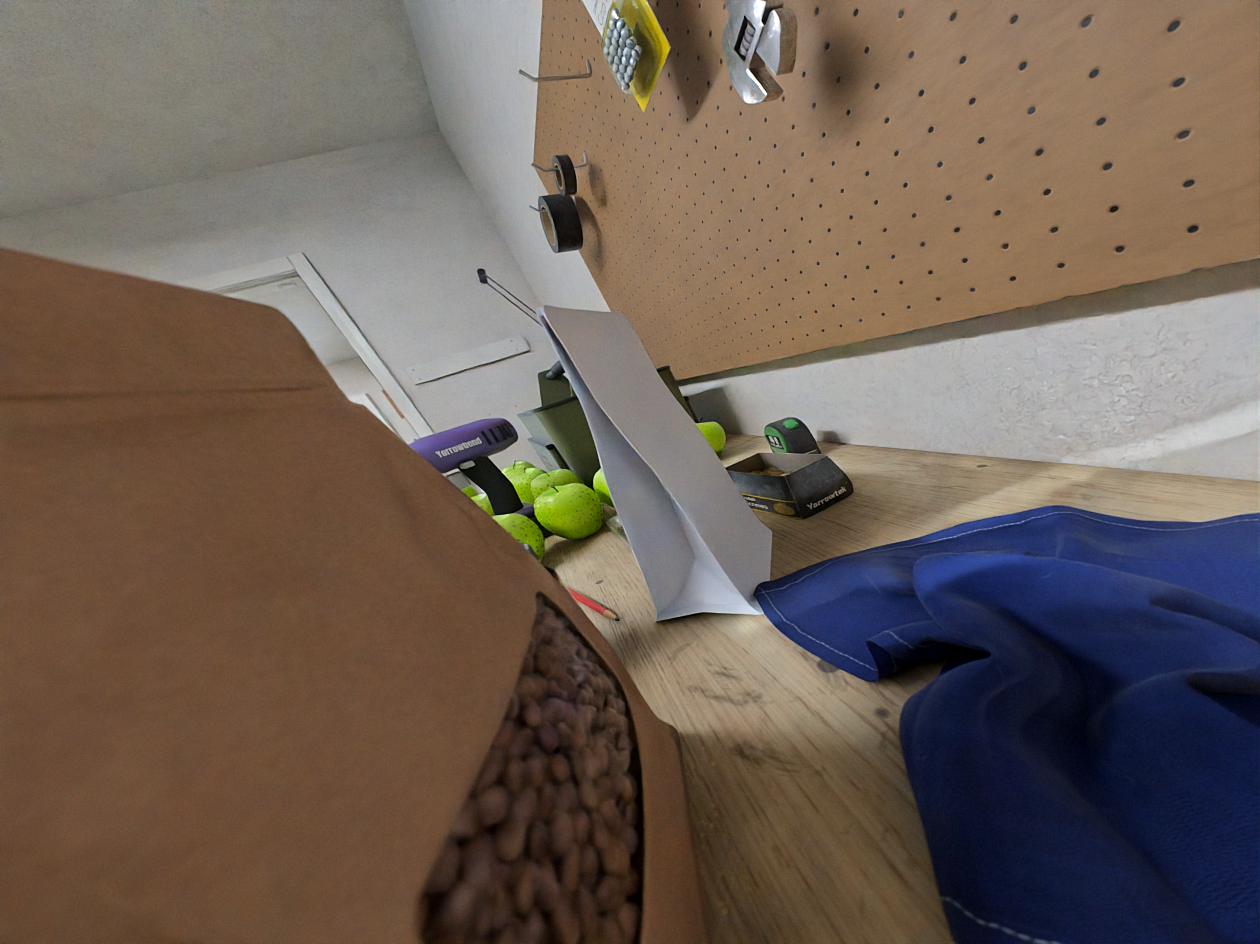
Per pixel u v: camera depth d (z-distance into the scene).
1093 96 0.203
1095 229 0.228
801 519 0.378
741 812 0.160
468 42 0.897
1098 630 0.161
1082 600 0.160
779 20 0.252
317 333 3.440
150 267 1.497
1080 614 0.163
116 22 0.963
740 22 0.273
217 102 1.229
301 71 1.219
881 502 0.363
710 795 0.170
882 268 0.346
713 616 0.283
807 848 0.143
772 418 0.684
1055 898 0.101
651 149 0.521
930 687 0.150
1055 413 0.319
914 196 0.295
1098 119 0.206
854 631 0.228
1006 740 0.134
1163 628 0.143
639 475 0.274
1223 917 0.102
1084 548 0.218
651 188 0.568
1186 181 0.194
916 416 0.433
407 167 1.624
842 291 0.393
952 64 0.240
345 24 1.130
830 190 0.347
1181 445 0.267
